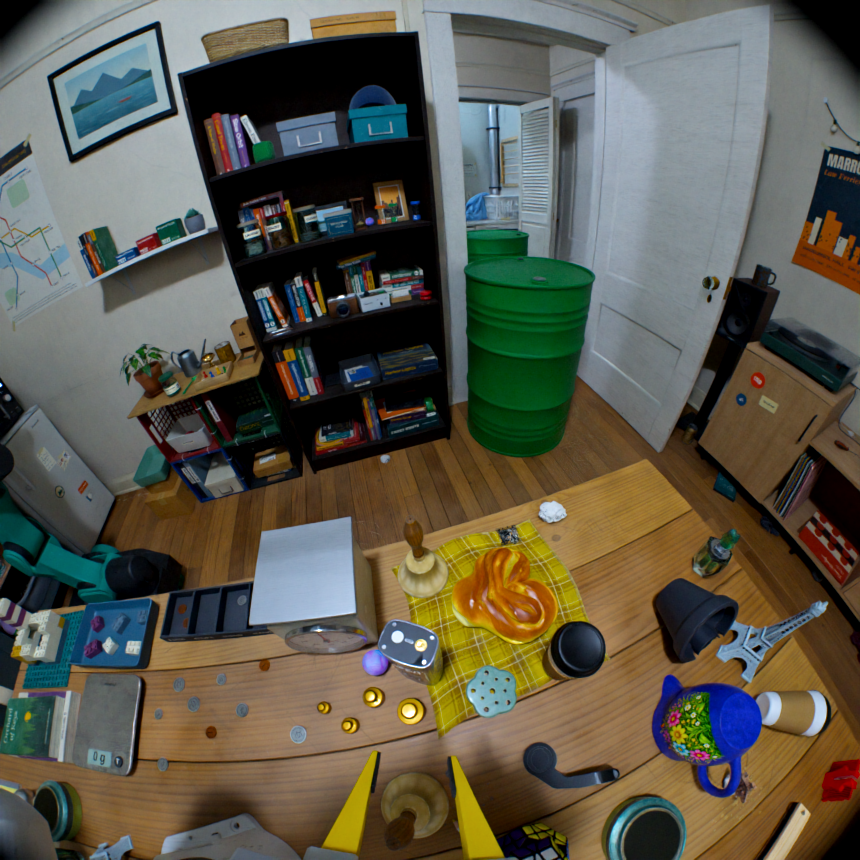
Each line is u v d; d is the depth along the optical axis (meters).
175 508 1.547
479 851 0.076
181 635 0.412
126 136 0.722
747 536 1.100
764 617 0.330
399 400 1.761
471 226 2.961
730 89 0.503
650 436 1.590
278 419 1.525
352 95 0.883
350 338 1.601
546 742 0.300
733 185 0.701
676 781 0.221
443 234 1.407
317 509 1.557
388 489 1.609
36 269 0.860
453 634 0.423
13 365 1.046
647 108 0.863
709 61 0.497
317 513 1.539
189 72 0.521
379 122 0.810
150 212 0.963
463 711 0.342
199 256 1.163
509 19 0.735
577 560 0.481
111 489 1.744
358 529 1.449
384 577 0.502
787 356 0.881
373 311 1.290
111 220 0.910
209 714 0.342
